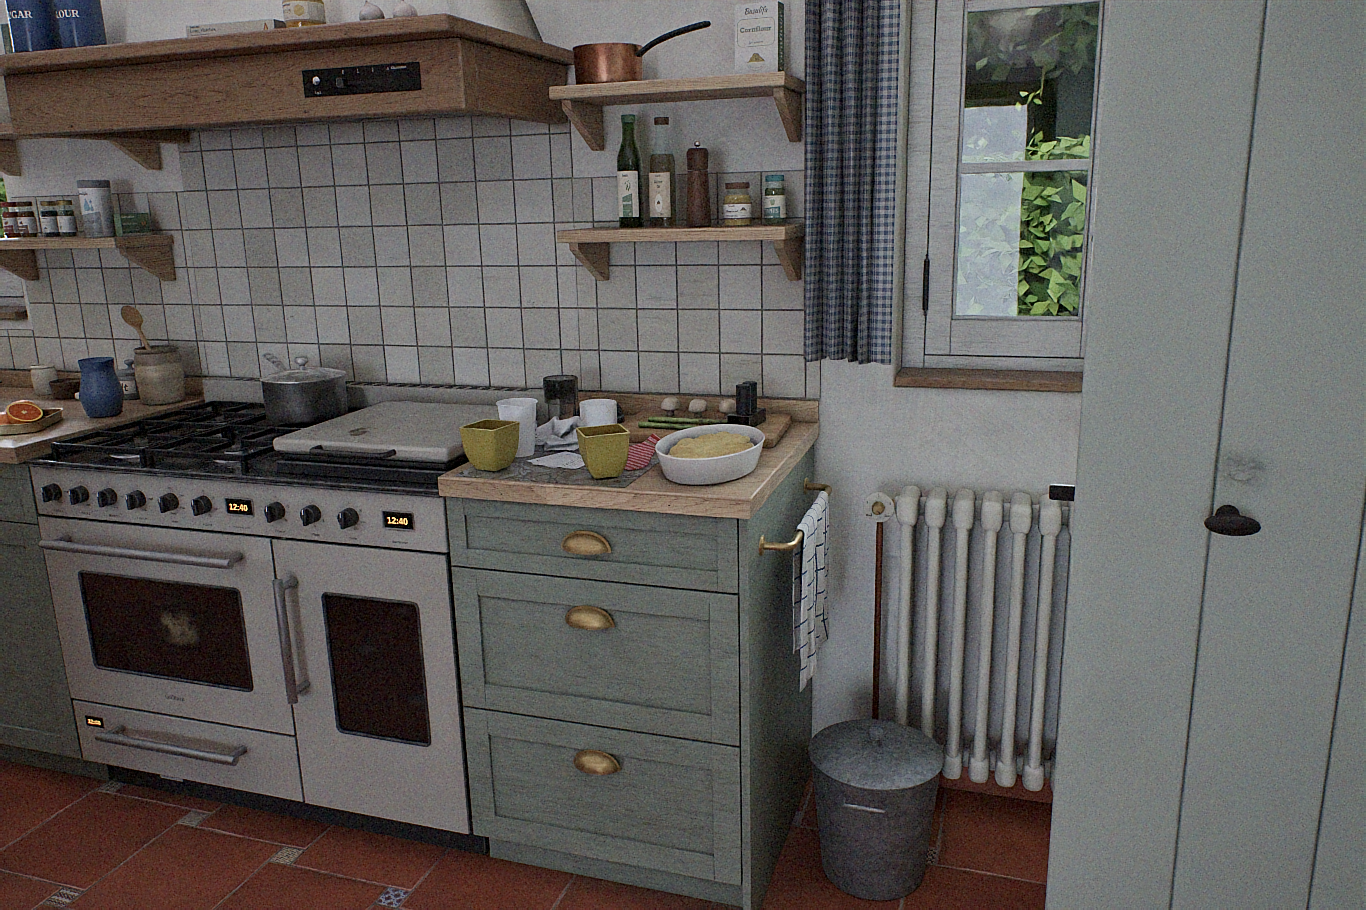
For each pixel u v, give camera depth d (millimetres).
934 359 2384
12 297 3250
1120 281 1174
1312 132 1076
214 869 2284
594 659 2017
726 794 1984
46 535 2404
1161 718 1274
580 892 2175
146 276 2920
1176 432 1191
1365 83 1050
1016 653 2229
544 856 2247
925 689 2315
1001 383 2217
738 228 2121
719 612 1896
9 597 2515
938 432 2320
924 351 2395
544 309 2547
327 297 2742
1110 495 1233
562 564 1979
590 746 2060
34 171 2972
